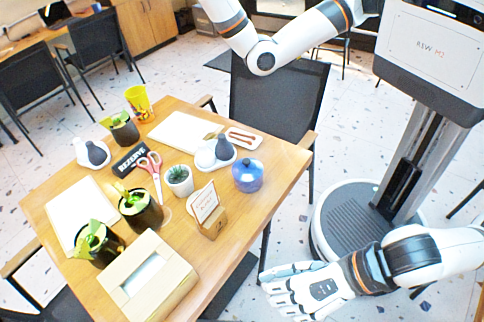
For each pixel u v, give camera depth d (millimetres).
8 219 1581
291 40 594
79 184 742
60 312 765
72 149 2054
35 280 1265
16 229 1518
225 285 1186
